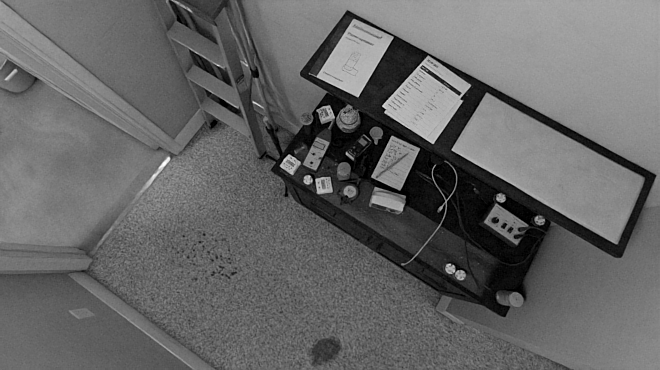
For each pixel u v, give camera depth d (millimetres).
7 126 2313
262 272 2084
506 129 861
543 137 856
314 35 1164
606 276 958
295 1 1059
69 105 2355
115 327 1750
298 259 2105
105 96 1532
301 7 1069
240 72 1523
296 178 1356
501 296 1206
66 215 2163
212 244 2124
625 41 613
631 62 640
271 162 2262
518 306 1149
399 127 865
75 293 1818
